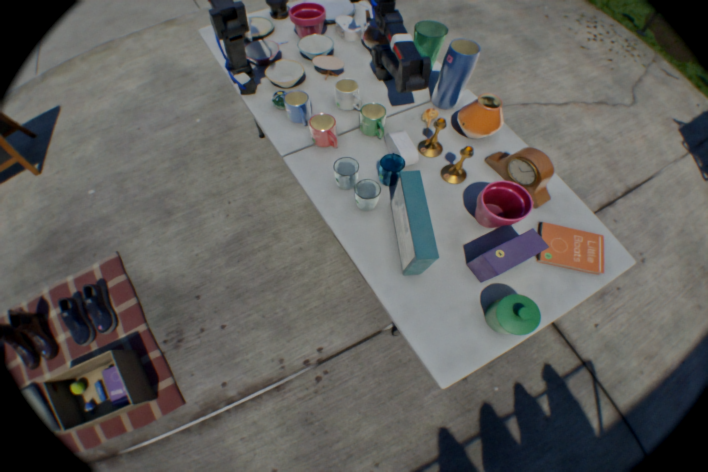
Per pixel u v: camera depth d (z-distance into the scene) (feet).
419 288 2.946
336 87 3.572
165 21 8.035
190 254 5.466
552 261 3.015
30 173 6.014
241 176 6.105
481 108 3.210
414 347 2.751
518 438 4.486
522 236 2.757
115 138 6.395
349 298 5.266
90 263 5.323
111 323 4.806
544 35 8.260
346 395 4.690
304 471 4.242
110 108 6.728
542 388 4.786
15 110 6.749
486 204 3.268
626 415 4.601
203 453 4.266
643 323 5.221
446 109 3.786
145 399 4.224
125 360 4.360
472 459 4.363
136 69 7.239
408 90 3.192
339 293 5.293
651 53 8.394
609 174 6.444
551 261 3.015
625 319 5.246
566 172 6.409
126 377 4.146
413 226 2.476
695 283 5.538
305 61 4.064
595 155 6.626
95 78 7.124
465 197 3.339
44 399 4.333
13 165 6.089
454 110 3.807
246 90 3.726
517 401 4.706
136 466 4.097
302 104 3.367
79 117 6.620
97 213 5.705
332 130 3.295
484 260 2.695
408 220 2.523
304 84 3.895
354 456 4.351
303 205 5.906
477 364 2.699
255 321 5.071
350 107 3.691
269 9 4.531
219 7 2.399
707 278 5.585
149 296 5.152
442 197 3.330
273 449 4.346
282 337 4.991
